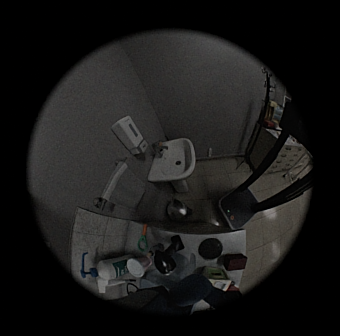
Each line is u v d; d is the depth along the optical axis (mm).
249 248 313
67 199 94
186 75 389
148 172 625
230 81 289
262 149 590
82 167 166
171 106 752
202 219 879
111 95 227
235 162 1178
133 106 434
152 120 752
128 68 229
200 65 245
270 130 347
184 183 991
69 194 105
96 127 208
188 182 1331
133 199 327
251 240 370
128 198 301
